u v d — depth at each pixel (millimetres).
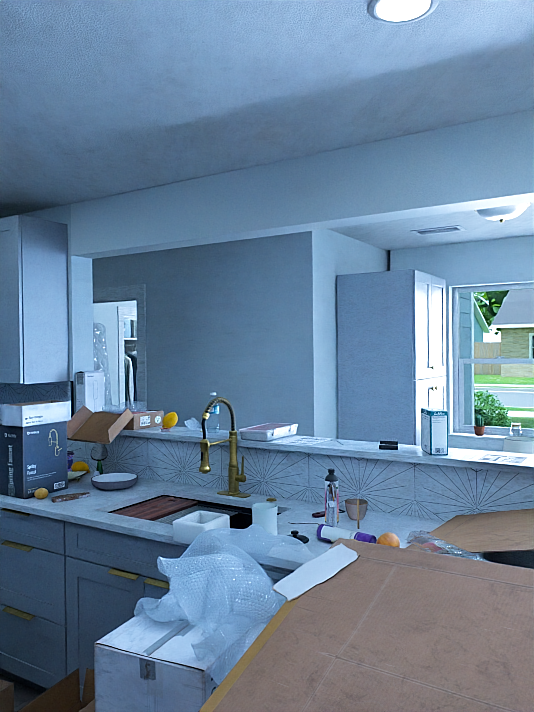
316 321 4137
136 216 3195
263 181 2768
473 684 975
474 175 2268
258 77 1880
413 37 1647
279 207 2724
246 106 2104
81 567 2492
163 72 1839
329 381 4306
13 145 2476
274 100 2055
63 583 2554
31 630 2673
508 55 1755
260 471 2786
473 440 4878
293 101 2065
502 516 2089
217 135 2386
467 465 2251
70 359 3489
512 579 1172
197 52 1717
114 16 1527
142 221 3172
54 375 3401
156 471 3130
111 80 1889
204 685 1440
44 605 2622
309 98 2042
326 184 2597
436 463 2313
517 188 2188
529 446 4142
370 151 2488
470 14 1536
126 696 1539
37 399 3634
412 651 1073
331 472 2317
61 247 3445
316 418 4131
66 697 2317
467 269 4897
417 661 1049
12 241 3229
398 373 4139
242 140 2446
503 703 929
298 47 1695
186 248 4677
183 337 4706
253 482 2807
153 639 1602
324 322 4241
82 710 1784
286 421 4220
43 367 3338
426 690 989
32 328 3279
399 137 2421
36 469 2805
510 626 1064
